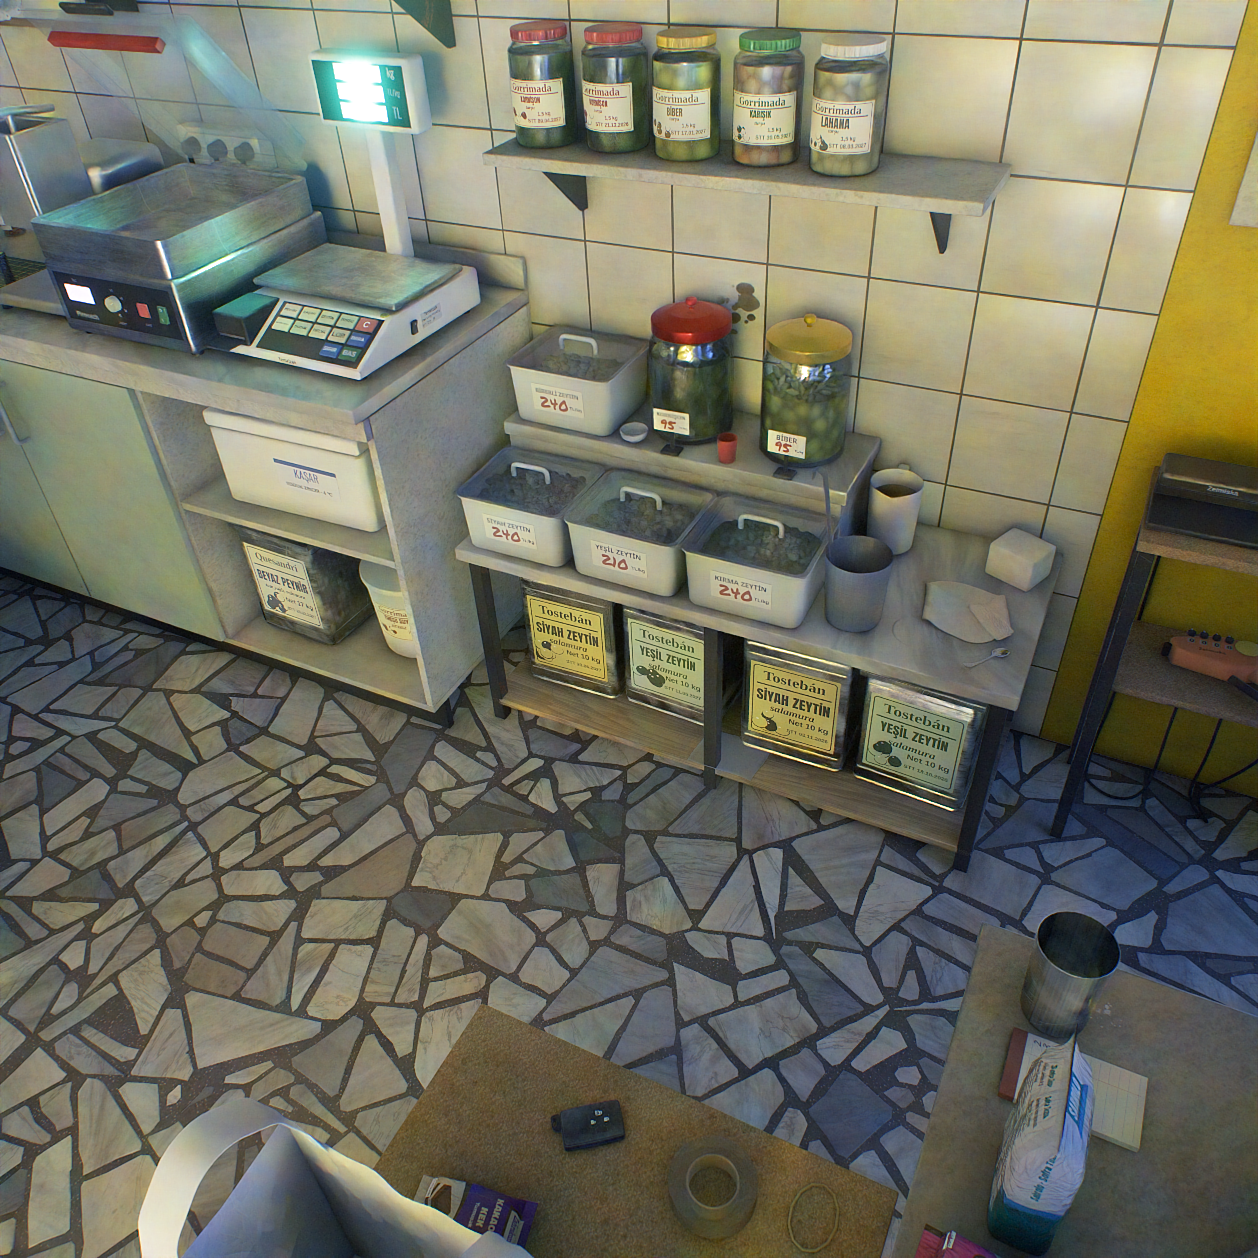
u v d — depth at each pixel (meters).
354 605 2.588
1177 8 1.514
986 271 1.845
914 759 2.116
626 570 2.035
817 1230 1.032
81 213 2.137
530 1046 1.195
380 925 2.070
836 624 1.935
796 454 1.985
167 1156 0.720
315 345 1.990
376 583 2.391
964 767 2.065
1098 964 0.873
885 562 1.915
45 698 2.641
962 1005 0.909
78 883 2.182
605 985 1.945
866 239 1.907
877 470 2.175
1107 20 1.559
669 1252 1.022
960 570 2.063
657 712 2.409
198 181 2.333
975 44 1.652
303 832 2.263
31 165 2.132
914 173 1.706
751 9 1.768
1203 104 1.566
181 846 2.247
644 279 2.158
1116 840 2.155
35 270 2.512
